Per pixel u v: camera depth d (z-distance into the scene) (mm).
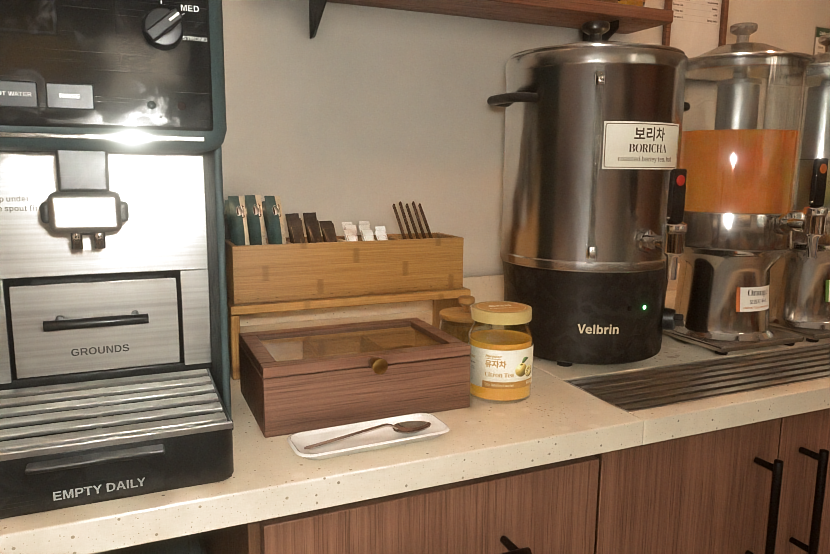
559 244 897
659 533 816
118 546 538
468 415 753
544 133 890
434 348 751
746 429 850
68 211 564
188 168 704
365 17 1177
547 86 879
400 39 1208
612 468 770
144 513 542
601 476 765
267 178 1151
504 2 1137
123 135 561
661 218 902
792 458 895
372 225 1240
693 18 1460
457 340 787
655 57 851
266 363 689
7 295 672
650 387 875
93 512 537
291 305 883
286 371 683
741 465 856
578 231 885
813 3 1599
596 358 914
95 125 550
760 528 890
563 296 911
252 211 925
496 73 1294
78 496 541
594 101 855
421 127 1249
